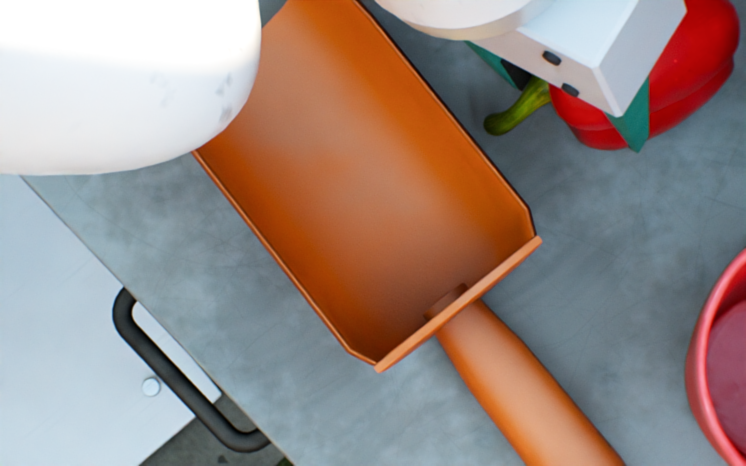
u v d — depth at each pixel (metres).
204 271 0.643
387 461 0.631
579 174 0.648
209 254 0.644
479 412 0.633
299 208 0.636
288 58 0.650
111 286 1.517
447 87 0.654
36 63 0.311
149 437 1.494
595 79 0.448
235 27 0.340
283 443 0.632
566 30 0.442
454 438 0.632
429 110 0.612
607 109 0.475
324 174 0.645
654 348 0.636
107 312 1.513
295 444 0.632
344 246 0.636
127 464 1.490
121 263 0.644
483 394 0.609
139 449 1.492
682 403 0.633
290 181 0.640
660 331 0.637
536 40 0.446
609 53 0.440
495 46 0.486
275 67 0.651
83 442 1.494
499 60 0.593
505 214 0.611
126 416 1.497
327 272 0.624
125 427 1.496
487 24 0.440
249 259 0.644
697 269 0.641
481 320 0.610
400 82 0.619
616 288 0.640
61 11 0.308
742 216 0.644
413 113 0.624
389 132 0.638
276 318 0.640
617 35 0.438
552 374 0.635
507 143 0.650
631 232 0.644
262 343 0.639
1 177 1.535
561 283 0.641
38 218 1.528
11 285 1.518
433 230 0.638
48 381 1.503
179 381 0.712
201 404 0.710
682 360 0.636
